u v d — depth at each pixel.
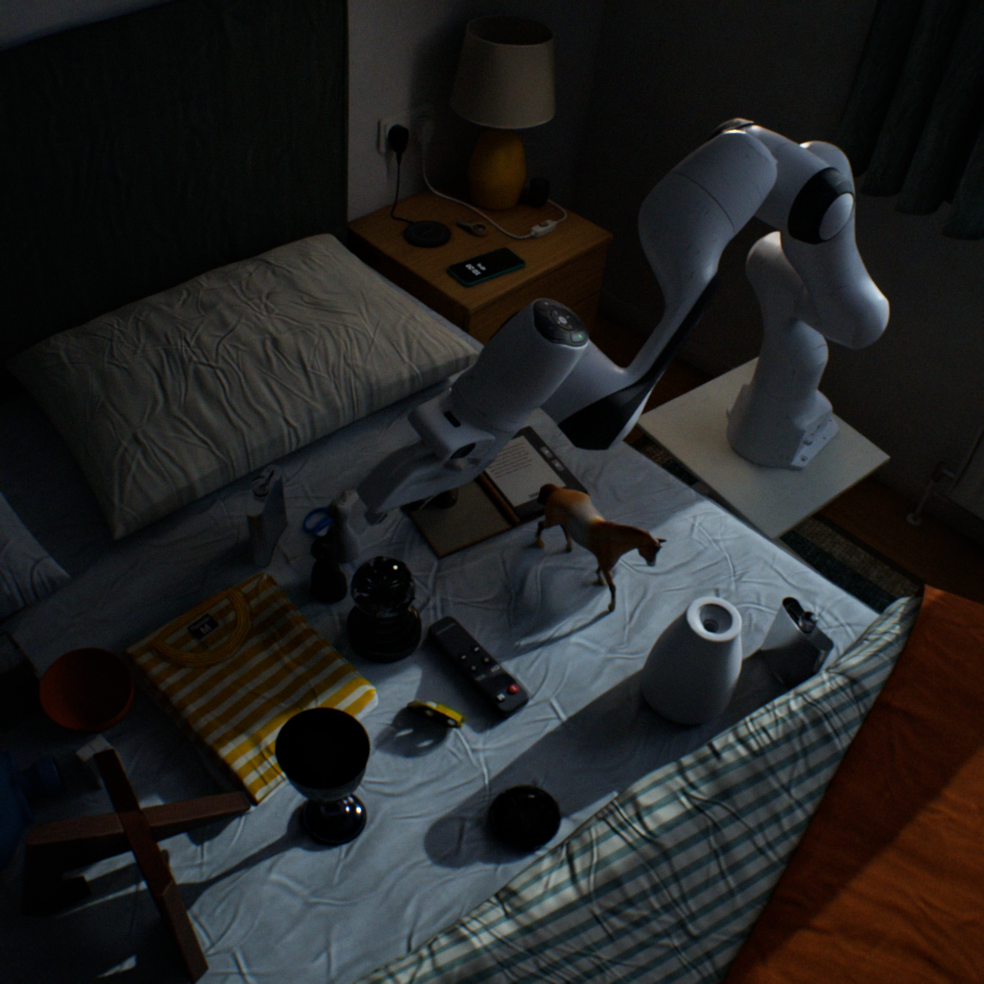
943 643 1.202
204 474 1.325
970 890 0.935
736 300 2.470
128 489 1.267
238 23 1.528
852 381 2.321
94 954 0.843
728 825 1.001
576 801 1.083
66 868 0.845
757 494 1.620
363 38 1.848
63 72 1.329
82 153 1.421
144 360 1.411
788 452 1.659
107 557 1.269
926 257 2.046
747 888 0.945
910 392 2.215
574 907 0.910
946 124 1.682
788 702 1.099
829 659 1.280
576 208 2.725
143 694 1.113
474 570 1.345
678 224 1.112
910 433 2.261
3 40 1.293
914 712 1.122
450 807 1.058
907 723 1.109
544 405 1.106
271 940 0.897
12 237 1.395
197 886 0.932
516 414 1.039
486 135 2.079
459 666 1.199
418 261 1.971
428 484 1.085
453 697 1.179
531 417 1.603
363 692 1.126
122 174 1.499
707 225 1.114
